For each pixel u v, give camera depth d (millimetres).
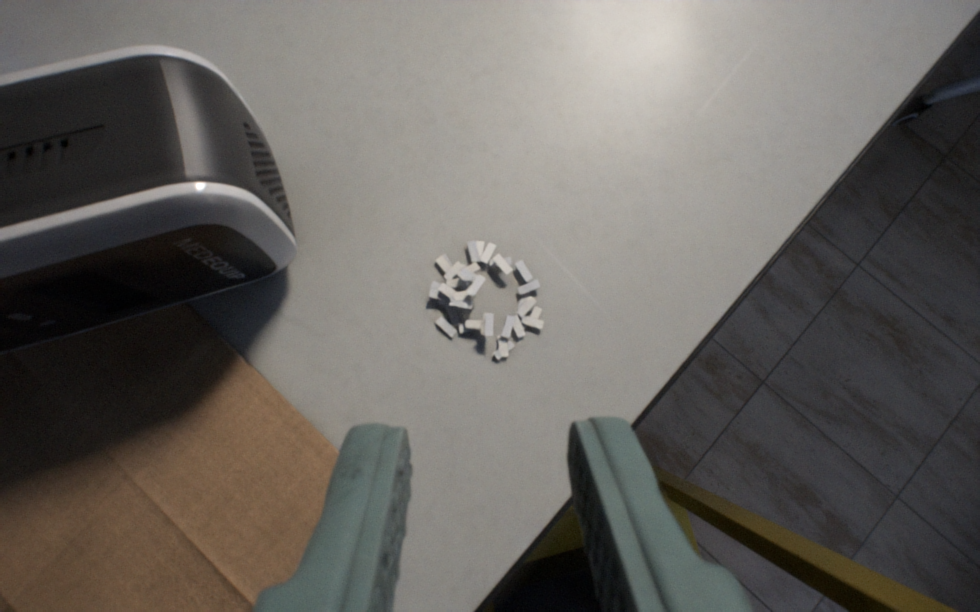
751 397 1065
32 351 171
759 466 1043
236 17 197
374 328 178
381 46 195
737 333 1087
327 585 61
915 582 1009
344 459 83
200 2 198
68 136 119
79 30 195
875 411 1063
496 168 188
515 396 174
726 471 1040
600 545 73
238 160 131
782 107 193
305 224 184
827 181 188
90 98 121
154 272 140
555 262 182
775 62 196
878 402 1066
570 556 840
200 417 168
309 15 197
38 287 131
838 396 1068
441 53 195
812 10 200
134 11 197
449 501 168
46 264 119
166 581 160
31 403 168
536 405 174
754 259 183
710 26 198
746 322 1091
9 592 159
